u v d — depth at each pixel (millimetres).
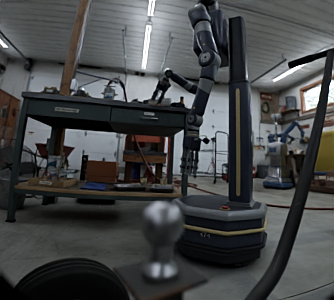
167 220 198
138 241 1114
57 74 6807
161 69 6601
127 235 1195
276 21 4393
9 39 5418
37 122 6345
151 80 7486
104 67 7198
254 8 4056
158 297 165
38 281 300
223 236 841
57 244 952
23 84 6510
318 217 1704
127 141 2800
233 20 1210
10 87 6397
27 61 6239
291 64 850
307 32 4649
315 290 617
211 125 7581
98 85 6987
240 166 1014
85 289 336
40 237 1003
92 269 358
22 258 743
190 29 4929
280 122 8268
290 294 619
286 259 335
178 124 1498
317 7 3810
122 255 921
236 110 1080
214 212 871
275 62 6251
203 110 982
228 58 1209
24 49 6020
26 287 286
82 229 1219
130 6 4213
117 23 4806
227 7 4123
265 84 8031
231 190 1012
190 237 902
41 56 6480
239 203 977
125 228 1321
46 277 309
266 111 8169
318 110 545
